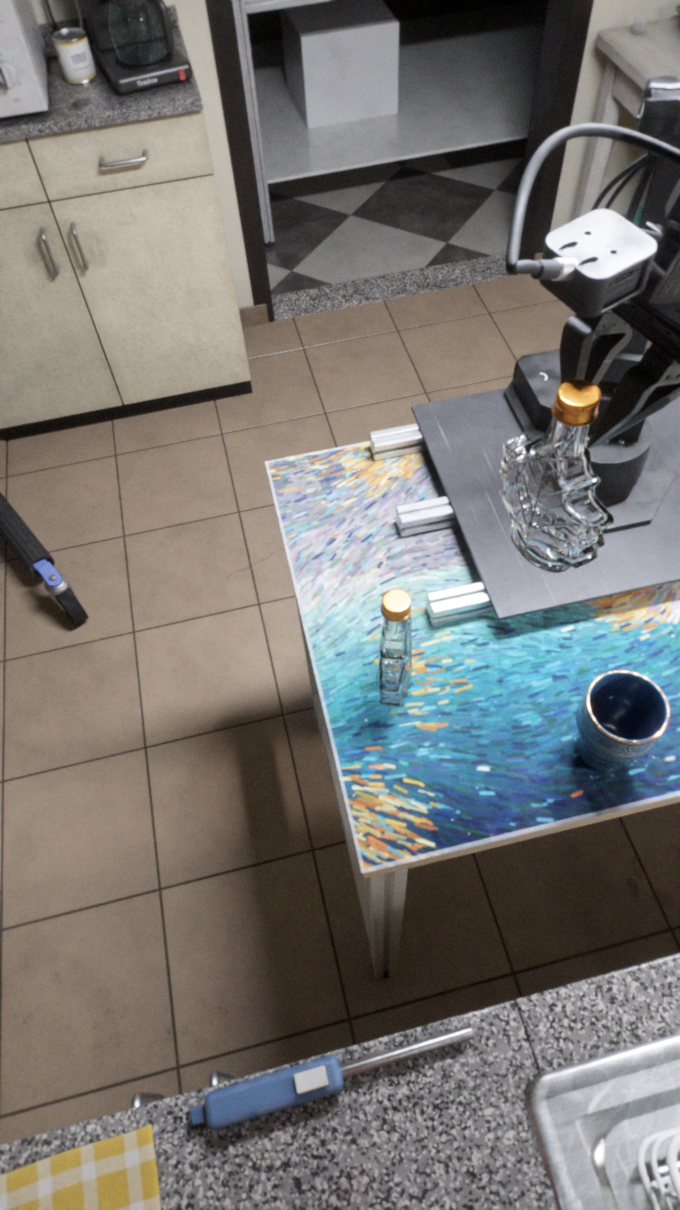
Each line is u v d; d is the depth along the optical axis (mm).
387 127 2957
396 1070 644
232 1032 1457
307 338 2621
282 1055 1432
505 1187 597
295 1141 620
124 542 2149
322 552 1003
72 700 1873
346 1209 594
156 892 1608
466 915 1556
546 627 924
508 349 2542
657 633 912
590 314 411
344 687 890
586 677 884
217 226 1943
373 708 873
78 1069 1434
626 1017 658
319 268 2849
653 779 812
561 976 1486
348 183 3181
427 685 887
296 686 1868
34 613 2025
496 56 3268
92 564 2109
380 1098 633
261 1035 1452
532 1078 637
